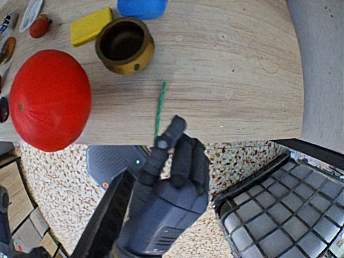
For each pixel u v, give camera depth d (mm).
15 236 514
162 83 265
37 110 107
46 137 125
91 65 242
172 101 273
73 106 139
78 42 209
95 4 209
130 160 976
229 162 1336
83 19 194
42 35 180
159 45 250
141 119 273
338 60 167
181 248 1536
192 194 113
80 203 1268
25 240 654
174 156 128
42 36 186
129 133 276
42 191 1194
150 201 109
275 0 239
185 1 232
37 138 119
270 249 560
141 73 257
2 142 814
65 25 209
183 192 107
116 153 955
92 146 930
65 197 1238
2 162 765
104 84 253
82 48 231
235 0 238
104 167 965
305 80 327
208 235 1525
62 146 152
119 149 954
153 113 274
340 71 172
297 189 865
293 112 308
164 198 105
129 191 802
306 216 591
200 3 236
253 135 305
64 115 132
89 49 234
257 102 291
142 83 261
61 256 1281
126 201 703
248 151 1339
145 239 99
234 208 1070
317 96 285
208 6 239
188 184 114
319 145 287
